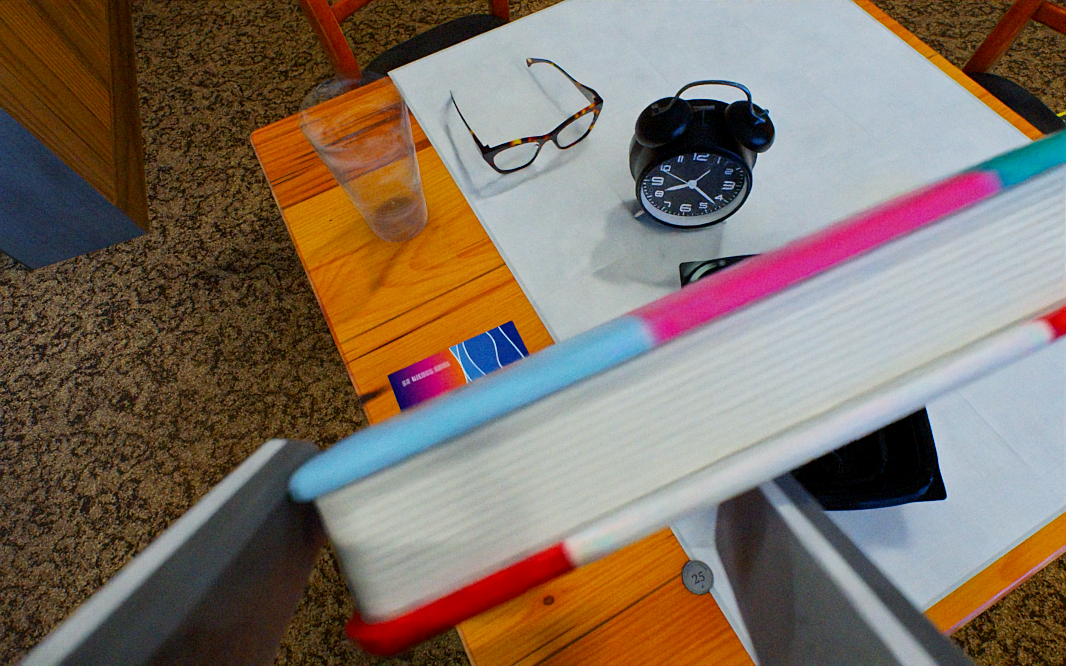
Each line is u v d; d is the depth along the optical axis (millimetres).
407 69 689
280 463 90
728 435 80
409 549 77
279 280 1457
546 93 660
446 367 515
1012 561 424
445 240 576
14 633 1122
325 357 1355
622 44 690
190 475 1245
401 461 82
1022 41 1705
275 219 1544
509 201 593
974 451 460
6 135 1190
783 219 567
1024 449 459
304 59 1823
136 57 1866
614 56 681
